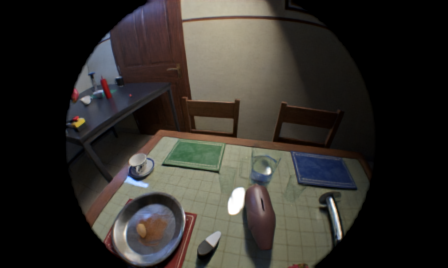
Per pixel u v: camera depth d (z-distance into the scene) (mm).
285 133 1689
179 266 345
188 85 1572
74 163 1660
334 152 726
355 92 1206
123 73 1634
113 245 346
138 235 407
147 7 1123
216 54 1321
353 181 552
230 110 924
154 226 434
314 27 990
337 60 1095
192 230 432
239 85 1462
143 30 1282
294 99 1422
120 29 1291
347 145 1583
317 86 1288
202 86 1553
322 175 596
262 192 426
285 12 982
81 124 689
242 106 1598
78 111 946
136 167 585
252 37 1168
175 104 1771
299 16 970
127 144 2031
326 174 599
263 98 1491
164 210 485
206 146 782
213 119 1786
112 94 1223
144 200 498
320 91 1308
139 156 652
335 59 1096
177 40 1301
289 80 1322
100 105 1000
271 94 1447
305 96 1376
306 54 1147
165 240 402
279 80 1344
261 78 1372
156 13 1162
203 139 845
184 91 1632
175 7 1109
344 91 1239
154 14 1170
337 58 1084
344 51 1019
